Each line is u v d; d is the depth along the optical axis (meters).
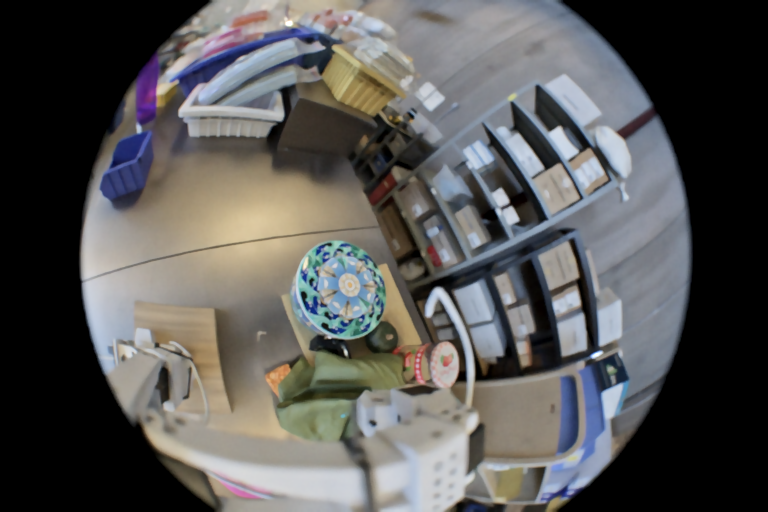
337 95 0.347
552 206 0.765
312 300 0.218
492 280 1.288
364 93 0.357
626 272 0.642
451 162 1.900
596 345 0.619
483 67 1.199
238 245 0.238
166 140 0.130
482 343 1.445
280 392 0.176
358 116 0.389
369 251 0.444
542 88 0.530
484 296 1.422
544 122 0.878
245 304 0.214
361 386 0.200
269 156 0.342
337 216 0.420
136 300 0.069
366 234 0.462
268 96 0.315
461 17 0.888
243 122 0.262
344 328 0.231
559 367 0.865
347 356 0.233
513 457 0.277
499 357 1.425
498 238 1.713
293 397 0.174
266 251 0.271
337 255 0.273
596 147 0.420
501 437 0.429
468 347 0.099
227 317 0.186
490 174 1.628
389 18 1.580
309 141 0.411
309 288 0.222
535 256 1.024
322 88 0.344
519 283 1.607
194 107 0.132
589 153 0.483
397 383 0.238
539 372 1.005
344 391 0.208
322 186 0.425
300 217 0.347
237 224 0.246
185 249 0.163
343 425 0.181
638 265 0.501
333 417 0.180
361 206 0.496
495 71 1.131
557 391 0.454
